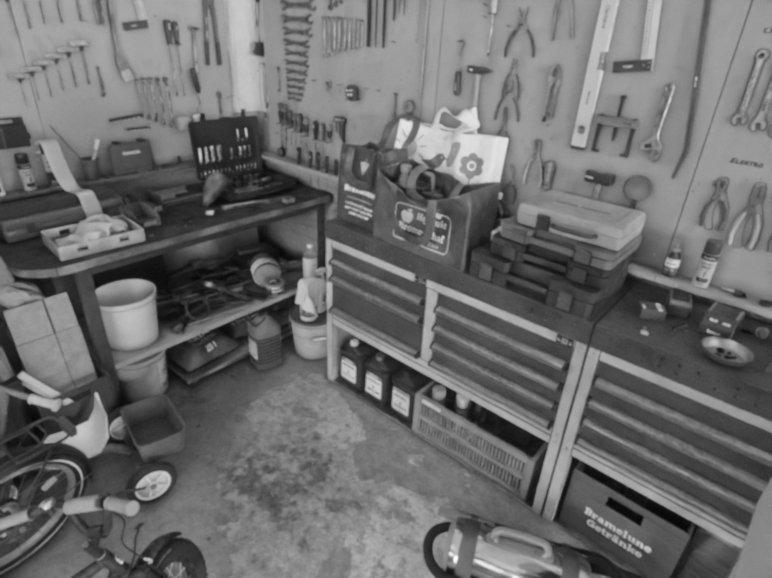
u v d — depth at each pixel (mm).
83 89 2348
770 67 1445
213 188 2738
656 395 1551
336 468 2213
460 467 2248
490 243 1910
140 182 2727
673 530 1687
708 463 1485
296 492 2092
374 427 2446
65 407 2080
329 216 3001
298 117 2810
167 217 2444
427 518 2010
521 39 1887
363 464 2238
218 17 2706
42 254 2019
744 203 1591
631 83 1692
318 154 2761
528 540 1586
